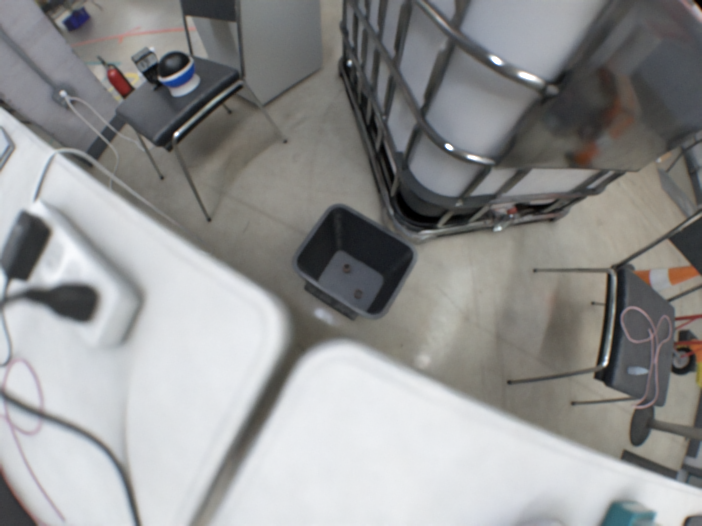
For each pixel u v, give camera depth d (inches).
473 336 35.27
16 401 2.73
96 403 6.20
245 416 6.62
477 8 8.80
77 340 6.68
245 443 31.51
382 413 6.48
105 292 5.82
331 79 46.86
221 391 6.54
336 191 40.20
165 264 7.36
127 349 6.70
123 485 5.28
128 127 45.13
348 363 6.79
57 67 22.55
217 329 6.94
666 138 11.93
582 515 5.20
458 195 25.56
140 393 6.40
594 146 14.67
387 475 6.05
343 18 31.67
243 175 40.95
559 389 33.03
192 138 43.28
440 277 37.22
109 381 6.42
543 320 35.74
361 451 6.23
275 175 40.89
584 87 8.75
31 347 6.46
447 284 36.99
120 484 5.54
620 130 12.10
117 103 40.27
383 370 6.81
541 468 5.89
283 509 5.74
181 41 54.15
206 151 42.36
